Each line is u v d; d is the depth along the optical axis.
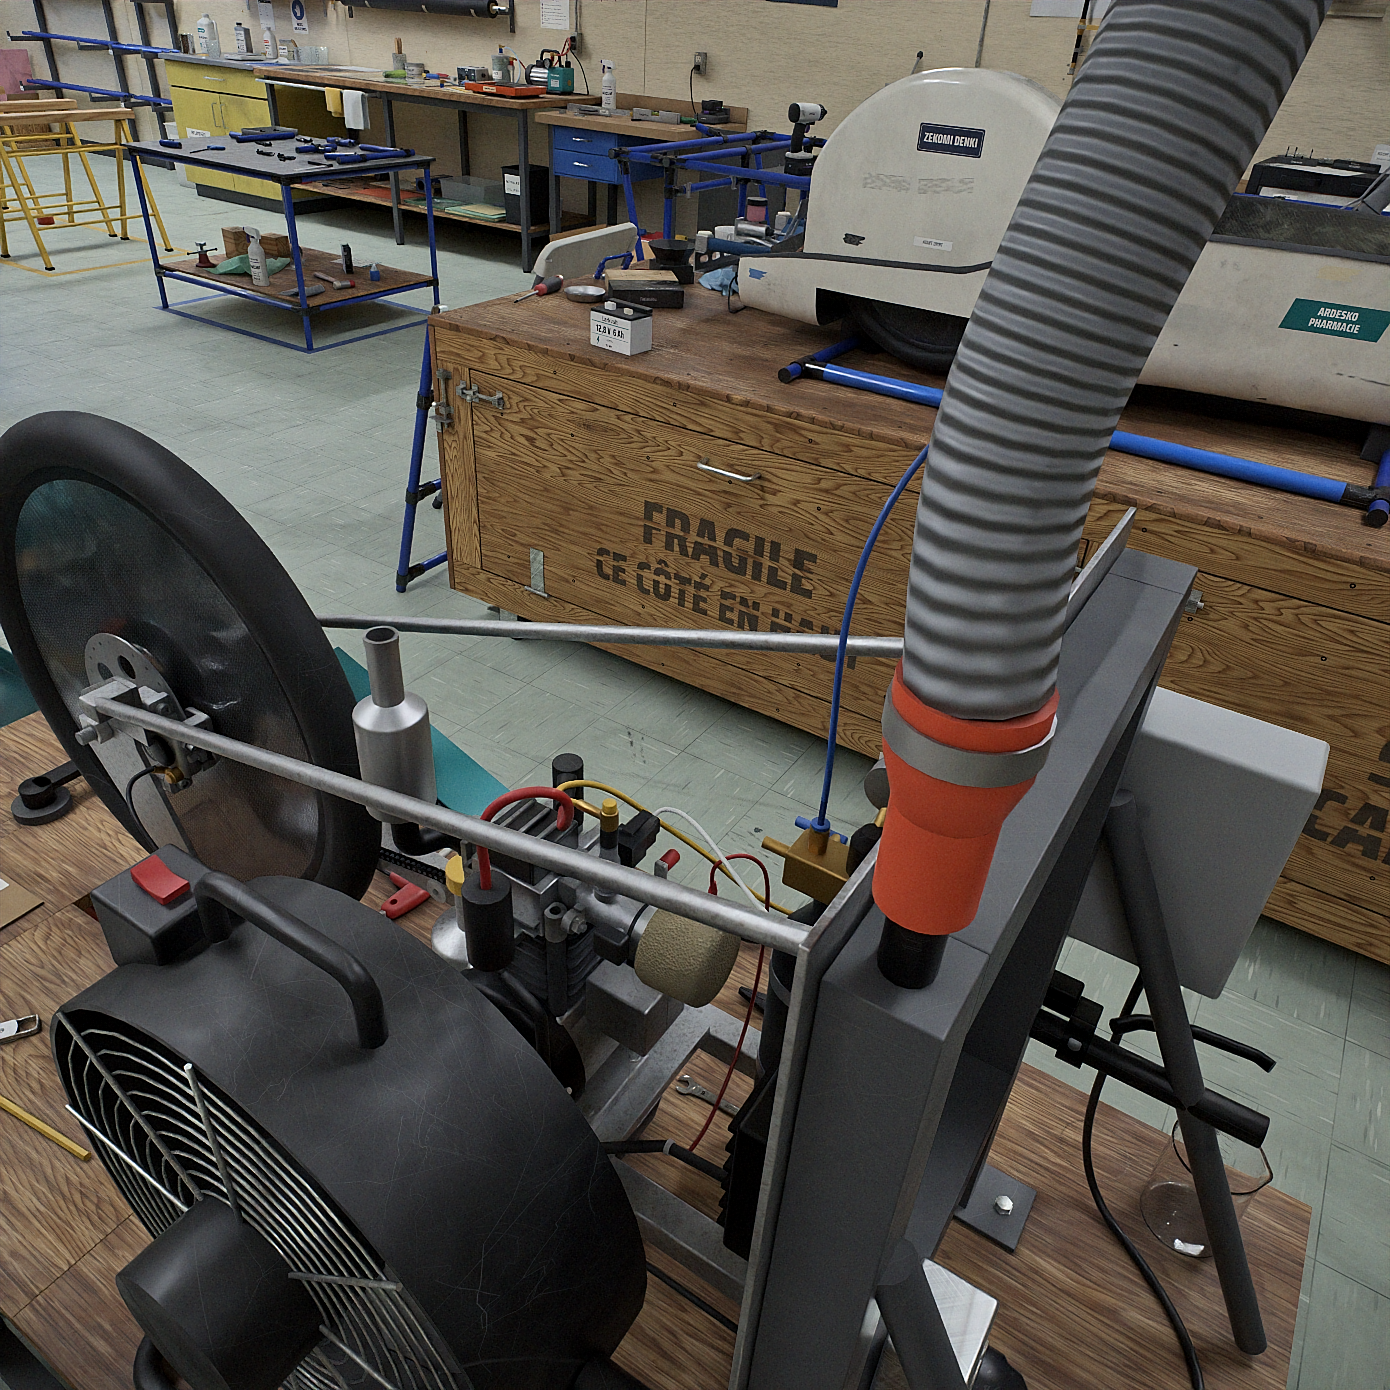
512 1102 0.454
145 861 0.493
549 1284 0.444
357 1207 0.402
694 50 5.811
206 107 7.192
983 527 0.228
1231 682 1.730
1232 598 1.670
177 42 7.894
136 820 0.793
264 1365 0.464
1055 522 0.228
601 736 2.424
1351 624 1.592
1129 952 0.710
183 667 0.836
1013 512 0.225
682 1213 0.676
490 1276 0.423
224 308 5.242
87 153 9.052
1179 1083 0.697
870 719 2.170
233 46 7.646
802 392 2.035
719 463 2.092
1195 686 1.766
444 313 2.370
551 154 5.838
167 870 0.496
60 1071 0.557
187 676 0.839
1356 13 4.249
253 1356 0.460
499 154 6.809
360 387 4.361
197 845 0.986
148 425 3.880
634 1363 0.756
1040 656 0.244
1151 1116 1.662
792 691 2.251
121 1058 0.594
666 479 2.182
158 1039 0.434
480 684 2.576
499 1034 0.466
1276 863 0.625
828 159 1.967
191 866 0.505
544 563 2.493
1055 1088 0.969
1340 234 2.105
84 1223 0.818
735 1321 0.784
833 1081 0.336
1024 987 0.722
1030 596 0.235
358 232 6.934
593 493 2.310
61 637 0.943
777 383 2.074
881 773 0.583
